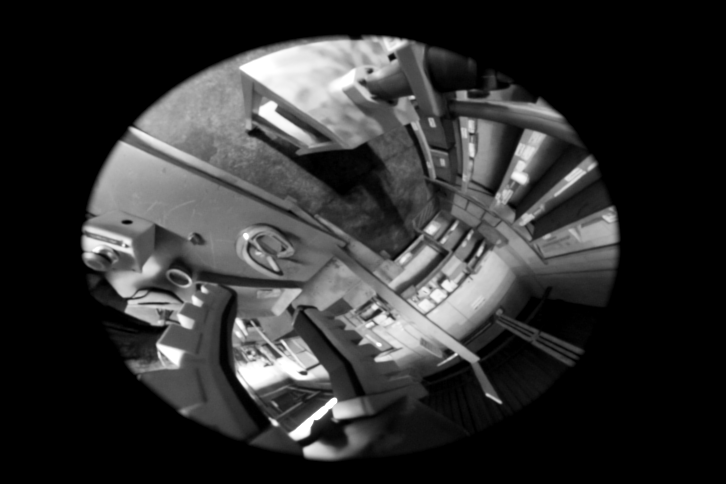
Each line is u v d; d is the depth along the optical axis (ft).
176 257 0.289
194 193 0.241
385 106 0.270
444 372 2.658
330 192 2.712
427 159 2.826
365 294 3.414
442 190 5.686
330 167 2.176
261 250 0.719
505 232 3.383
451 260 5.898
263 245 0.739
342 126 0.510
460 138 1.294
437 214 7.695
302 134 0.838
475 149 1.027
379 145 2.126
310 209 2.767
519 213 1.440
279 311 1.450
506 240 3.493
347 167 2.373
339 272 1.882
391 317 7.565
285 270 1.197
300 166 1.820
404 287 8.390
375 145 2.089
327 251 1.378
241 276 0.877
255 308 1.279
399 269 3.243
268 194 1.600
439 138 1.481
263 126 0.450
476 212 4.756
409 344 6.315
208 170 0.562
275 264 0.825
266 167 1.442
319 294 1.912
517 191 1.194
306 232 1.037
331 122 0.437
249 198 0.557
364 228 4.487
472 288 5.914
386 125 0.595
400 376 2.842
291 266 1.211
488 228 4.368
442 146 1.774
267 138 0.903
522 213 1.233
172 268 0.239
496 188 2.134
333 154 1.921
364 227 4.445
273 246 0.819
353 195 3.148
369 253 1.769
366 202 3.603
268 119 0.362
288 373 8.769
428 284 6.967
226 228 0.564
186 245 0.349
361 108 0.331
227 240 0.617
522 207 1.223
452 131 1.139
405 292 6.310
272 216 0.753
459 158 2.400
